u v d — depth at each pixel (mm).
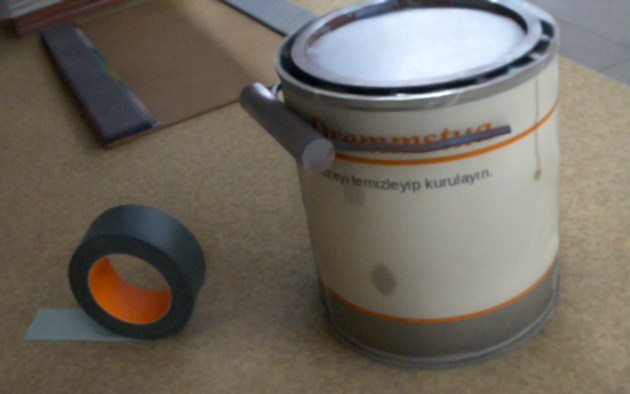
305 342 497
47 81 1002
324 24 470
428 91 371
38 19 1214
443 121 374
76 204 702
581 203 572
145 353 512
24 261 634
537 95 390
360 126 386
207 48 976
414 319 441
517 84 377
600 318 465
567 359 442
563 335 460
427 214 402
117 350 519
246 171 700
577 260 517
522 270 434
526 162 402
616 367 428
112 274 536
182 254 492
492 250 417
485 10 461
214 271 579
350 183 410
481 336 446
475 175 391
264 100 433
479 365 453
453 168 387
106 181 730
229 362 493
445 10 470
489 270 423
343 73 412
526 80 380
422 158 385
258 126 773
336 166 410
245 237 611
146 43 1038
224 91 849
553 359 445
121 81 921
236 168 707
